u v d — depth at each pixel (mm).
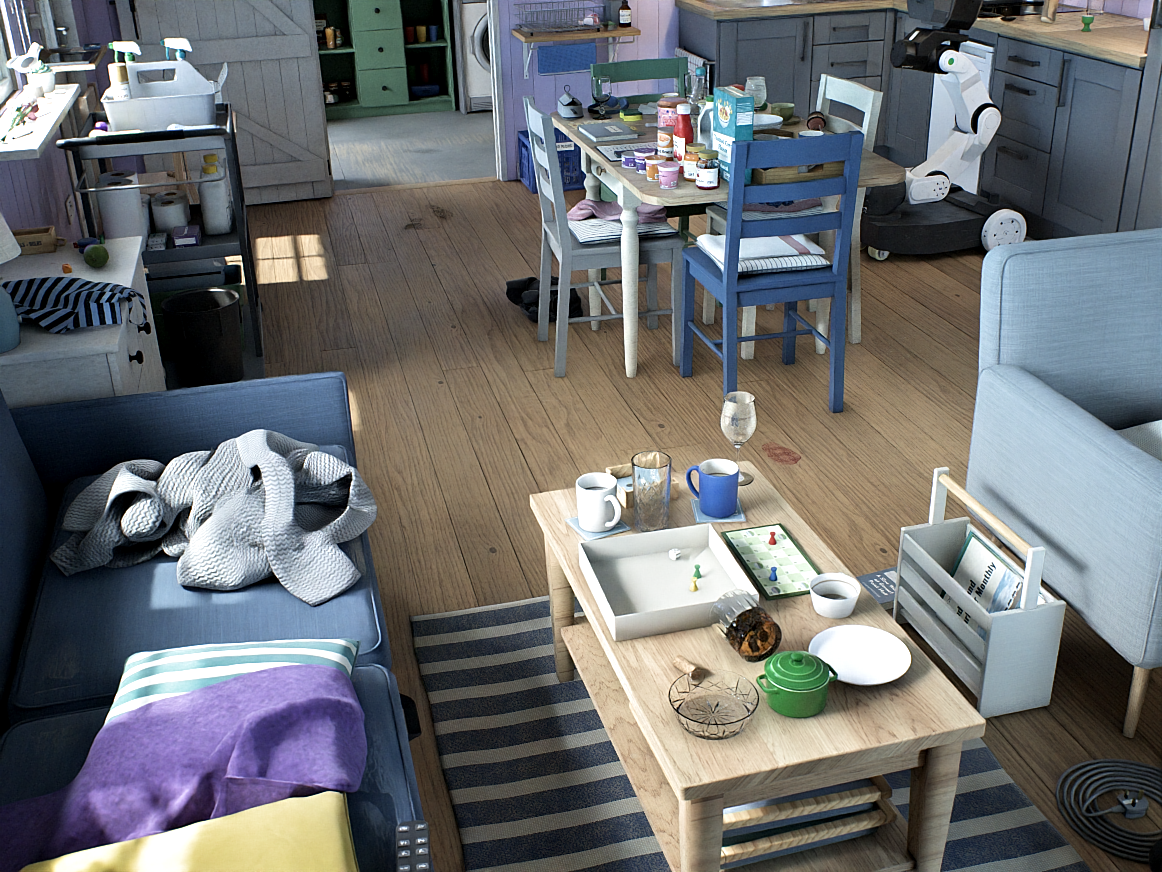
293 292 5310
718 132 3789
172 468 2481
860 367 4379
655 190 3725
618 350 4594
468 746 2602
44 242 3489
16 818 1802
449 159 7437
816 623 2182
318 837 1602
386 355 4622
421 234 6035
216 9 6173
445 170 7191
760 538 2440
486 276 5422
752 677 2049
